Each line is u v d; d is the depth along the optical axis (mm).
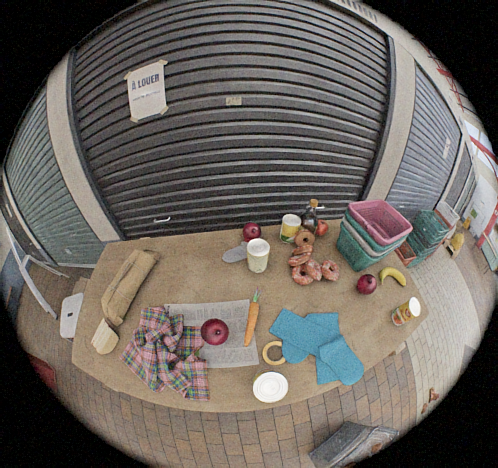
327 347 306
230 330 386
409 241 1194
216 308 437
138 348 264
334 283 487
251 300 459
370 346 295
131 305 410
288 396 233
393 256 549
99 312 355
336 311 409
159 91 437
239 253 592
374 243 383
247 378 281
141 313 384
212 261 572
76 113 288
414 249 1124
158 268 539
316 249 608
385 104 495
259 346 351
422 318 288
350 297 439
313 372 278
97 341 240
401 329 298
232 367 304
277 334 372
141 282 465
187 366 270
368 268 518
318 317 391
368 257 416
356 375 236
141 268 466
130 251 597
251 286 496
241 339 366
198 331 376
